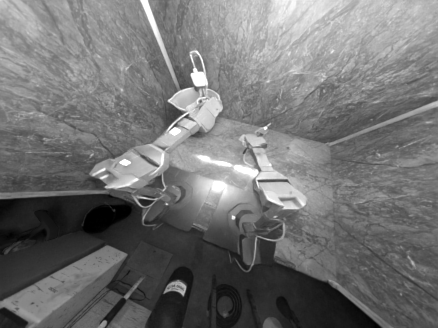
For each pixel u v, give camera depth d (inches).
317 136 28.68
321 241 19.19
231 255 40.99
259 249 16.08
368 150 20.68
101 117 16.48
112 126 18.37
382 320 11.93
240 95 24.44
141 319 31.48
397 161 16.45
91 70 13.53
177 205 20.26
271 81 19.61
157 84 22.54
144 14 15.79
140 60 17.87
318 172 25.73
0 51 8.73
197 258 40.33
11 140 10.78
